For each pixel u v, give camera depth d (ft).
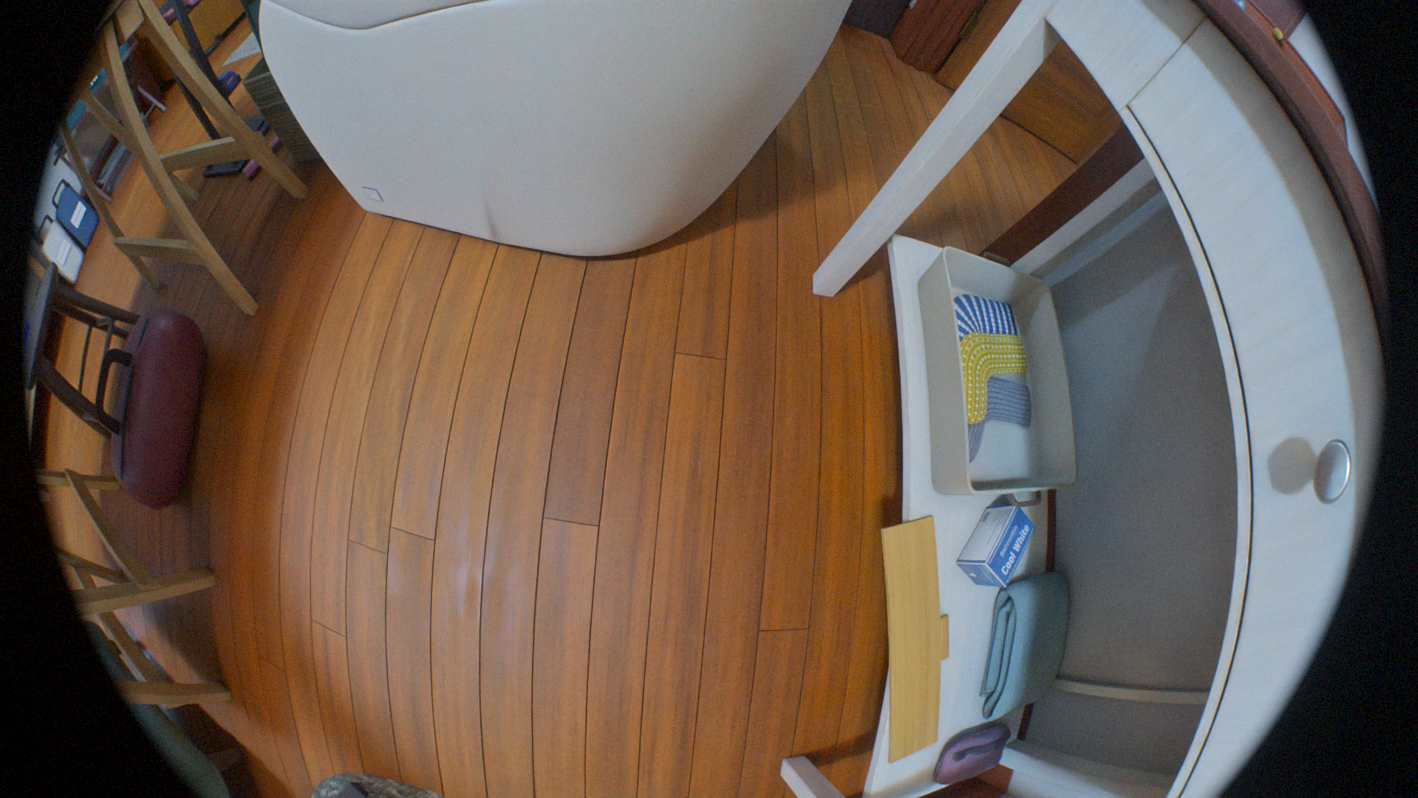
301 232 2.093
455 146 1.548
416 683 1.417
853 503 2.221
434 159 1.637
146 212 1.617
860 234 2.071
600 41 1.078
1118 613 1.150
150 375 0.990
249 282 1.878
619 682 1.679
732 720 1.683
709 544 2.019
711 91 1.364
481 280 2.259
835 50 3.807
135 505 0.921
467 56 1.114
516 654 1.629
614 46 1.101
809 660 1.868
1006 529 1.487
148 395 0.959
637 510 2.017
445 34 1.022
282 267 1.983
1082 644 1.281
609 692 1.647
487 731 1.410
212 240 1.857
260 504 1.483
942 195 3.262
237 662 0.969
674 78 1.261
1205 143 0.377
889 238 2.178
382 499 1.742
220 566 1.205
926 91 3.917
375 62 1.103
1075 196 1.862
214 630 0.977
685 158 1.704
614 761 1.485
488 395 2.060
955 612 1.519
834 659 1.886
